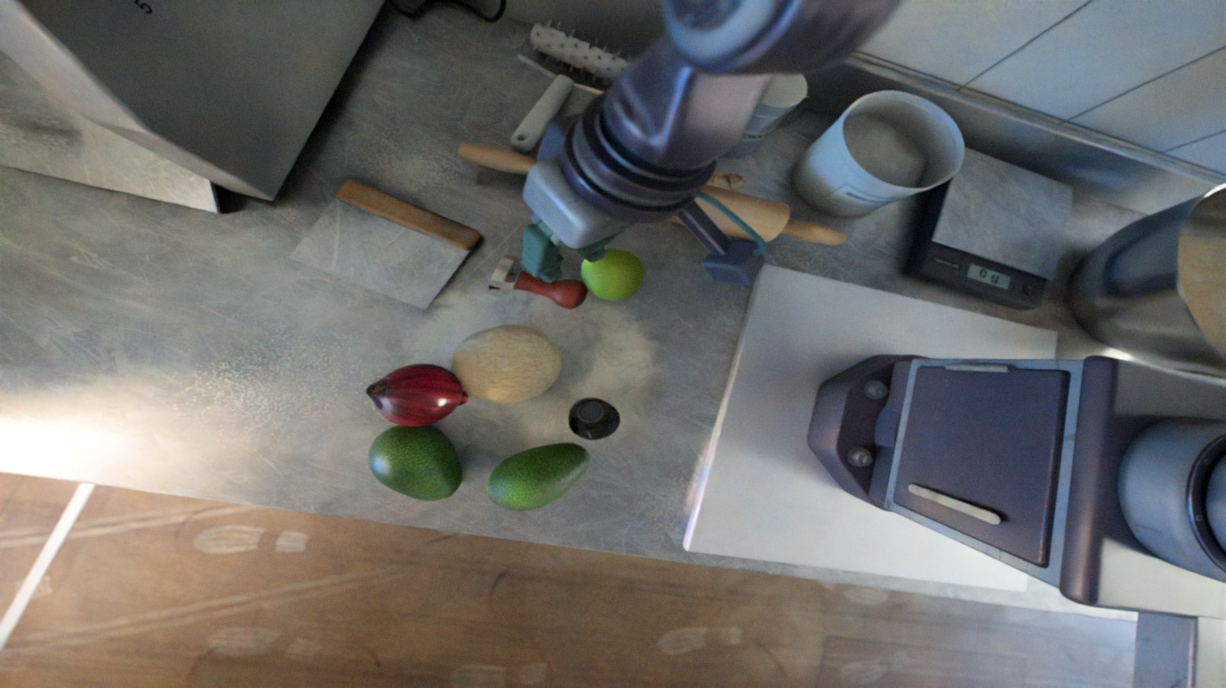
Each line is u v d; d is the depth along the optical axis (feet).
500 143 1.421
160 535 3.491
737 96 0.404
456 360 1.180
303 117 1.224
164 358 1.168
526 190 0.587
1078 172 1.705
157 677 3.360
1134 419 0.781
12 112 1.058
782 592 4.319
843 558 1.378
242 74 1.002
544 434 1.314
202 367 1.181
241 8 0.944
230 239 1.238
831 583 4.421
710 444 1.390
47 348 1.125
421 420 1.075
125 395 1.141
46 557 3.340
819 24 0.285
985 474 0.935
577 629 3.939
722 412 1.385
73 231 1.173
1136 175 1.656
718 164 1.554
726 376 1.445
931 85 1.444
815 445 1.365
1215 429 0.715
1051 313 1.725
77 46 0.709
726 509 1.334
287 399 1.206
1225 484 0.660
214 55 0.925
